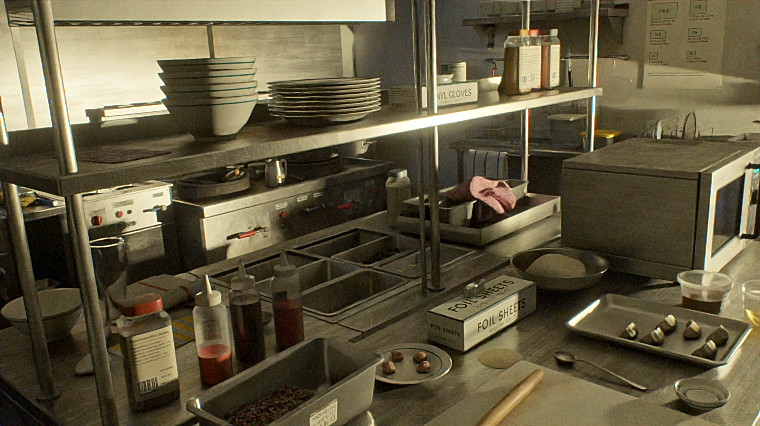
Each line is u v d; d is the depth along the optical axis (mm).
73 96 3769
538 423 1096
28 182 1034
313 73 5108
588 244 1827
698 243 1629
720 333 1372
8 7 1086
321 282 2028
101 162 1075
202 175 3983
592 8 2240
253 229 3620
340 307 1846
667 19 3756
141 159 1096
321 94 1436
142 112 3963
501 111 1837
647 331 1449
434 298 1712
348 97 1455
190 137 1370
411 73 5070
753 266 1826
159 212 3399
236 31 4530
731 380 1230
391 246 2265
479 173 4238
